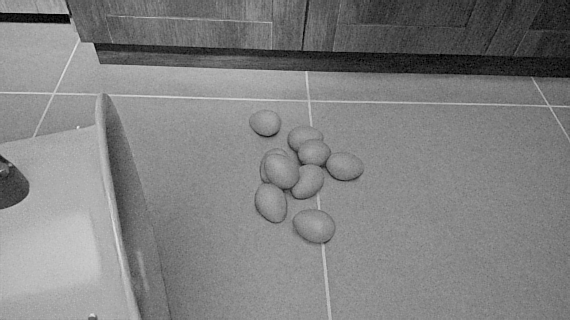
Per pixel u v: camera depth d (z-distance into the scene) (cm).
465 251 80.4
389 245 80.3
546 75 115.1
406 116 103.0
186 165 89.9
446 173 92.3
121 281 32.6
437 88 110.2
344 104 104.7
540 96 110.3
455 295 74.8
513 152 97.3
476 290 75.6
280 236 80.2
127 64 109.3
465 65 112.0
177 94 103.7
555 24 97.3
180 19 93.4
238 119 99.4
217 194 85.5
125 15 92.9
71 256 35.1
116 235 32.9
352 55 108.6
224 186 86.9
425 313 72.5
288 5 91.4
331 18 94.0
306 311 71.5
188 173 88.6
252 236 79.9
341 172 85.8
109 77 106.2
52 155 40.2
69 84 103.8
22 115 96.5
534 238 83.0
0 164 34.1
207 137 95.3
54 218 35.9
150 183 86.4
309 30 96.1
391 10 93.8
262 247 78.5
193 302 71.5
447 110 105.1
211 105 101.9
